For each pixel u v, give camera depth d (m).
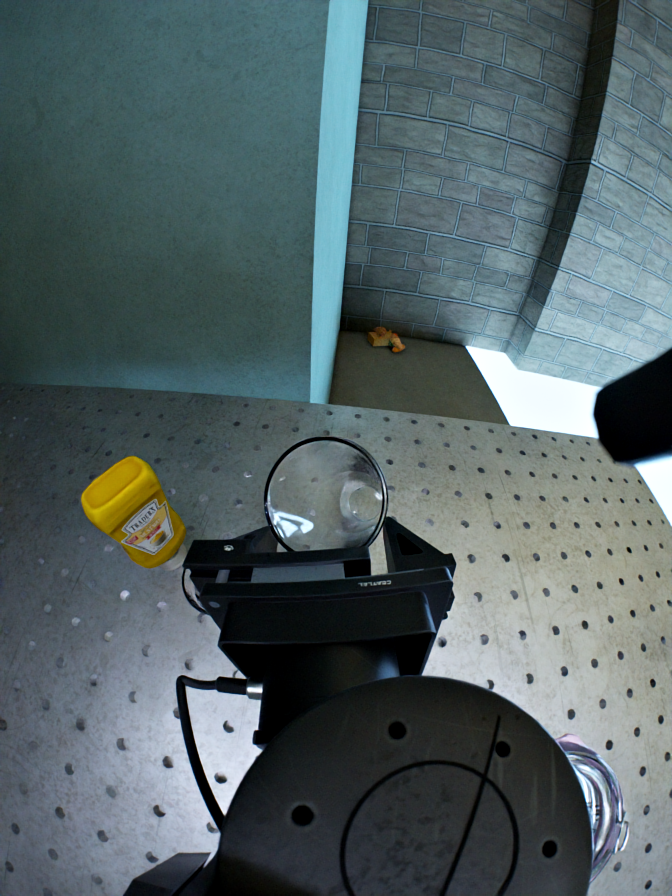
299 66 0.235
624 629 0.249
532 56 0.826
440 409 1.761
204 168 0.340
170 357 0.593
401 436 0.491
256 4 0.158
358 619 0.099
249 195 0.376
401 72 1.085
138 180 0.340
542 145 1.267
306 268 0.461
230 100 0.267
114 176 0.327
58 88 0.187
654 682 0.190
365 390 1.842
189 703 0.200
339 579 0.115
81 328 0.536
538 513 0.389
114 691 0.190
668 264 1.372
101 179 0.326
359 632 0.094
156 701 0.194
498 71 0.969
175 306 0.510
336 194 0.693
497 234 1.793
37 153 0.259
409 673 0.123
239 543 0.133
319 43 0.209
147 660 0.221
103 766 0.133
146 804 0.119
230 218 0.401
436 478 0.429
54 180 0.306
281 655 0.094
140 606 0.260
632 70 0.547
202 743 0.175
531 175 1.439
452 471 0.441
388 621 0.097
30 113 0.200
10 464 0.364
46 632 0.209
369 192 1.699
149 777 0.139
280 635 0.094
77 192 0.333
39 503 0.325
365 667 0.087
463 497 0.406
